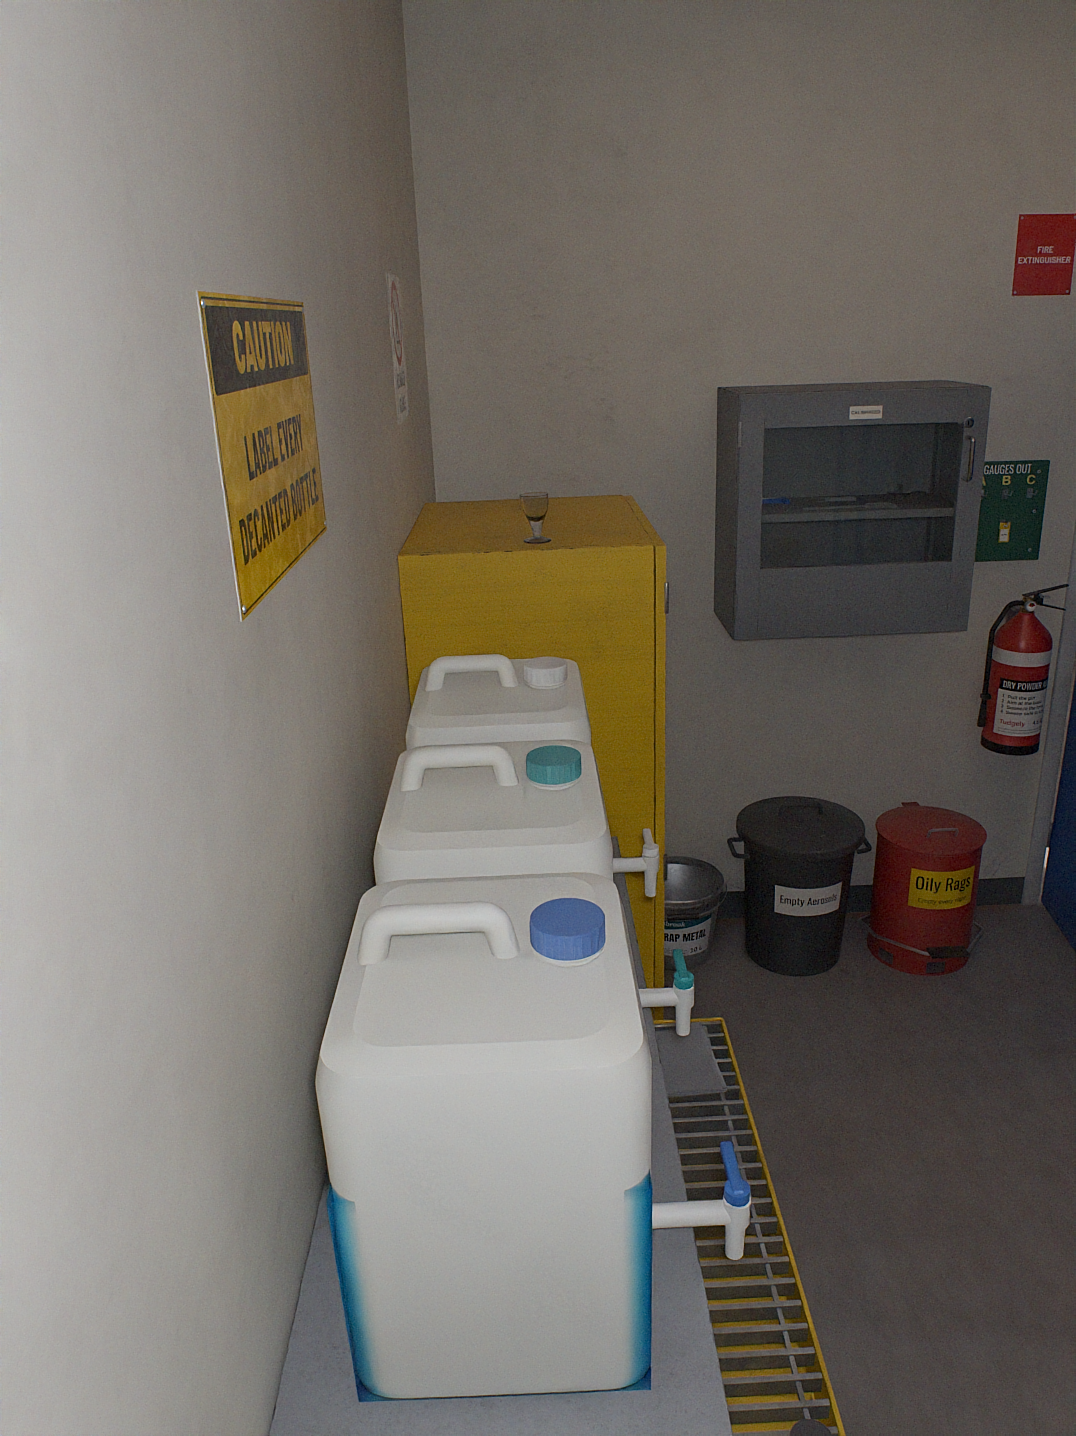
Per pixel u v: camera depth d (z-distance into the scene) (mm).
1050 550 2960
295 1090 988
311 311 1227
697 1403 827
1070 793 3130
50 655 521
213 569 804
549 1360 817
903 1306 2010
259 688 926
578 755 1147
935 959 3012
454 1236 767
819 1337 1957
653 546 1947
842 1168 2356
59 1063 509
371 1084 721
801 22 2478
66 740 536
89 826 559
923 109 2551
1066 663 3069
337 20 1486
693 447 2839
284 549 1038
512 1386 829
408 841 1044
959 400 2517
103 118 609
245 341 917
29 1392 458
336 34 1473
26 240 508
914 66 2516
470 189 2600
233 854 824
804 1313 1328
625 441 2830
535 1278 784
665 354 2752
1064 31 2491
